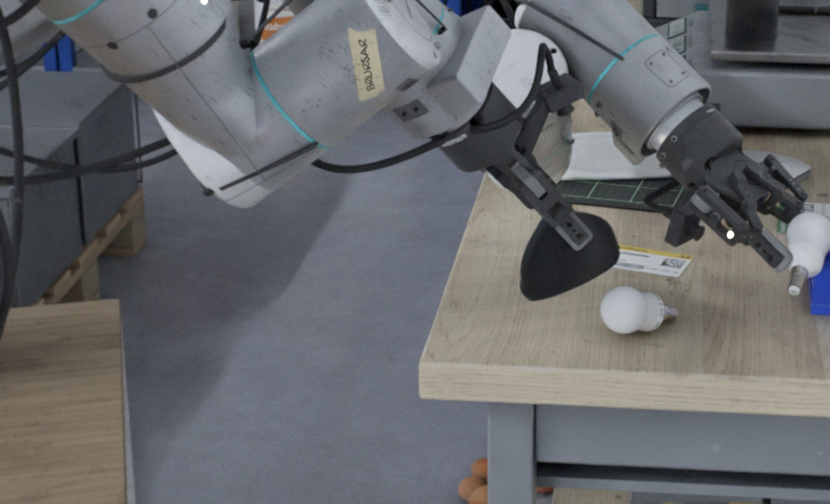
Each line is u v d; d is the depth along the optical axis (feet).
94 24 4.101
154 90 4.260
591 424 5.370
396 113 4.822
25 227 11.369
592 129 7.269
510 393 5.144
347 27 4.335
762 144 7.104
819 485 5.534
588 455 5.406
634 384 5.102
